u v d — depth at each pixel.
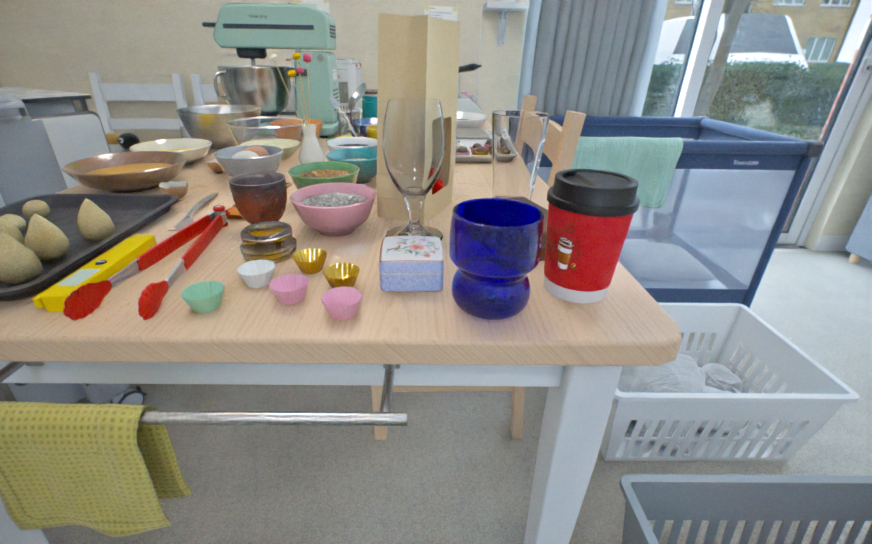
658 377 1.181
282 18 1.156
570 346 0.378
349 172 0.742
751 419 1.054
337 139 0.967
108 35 1.926
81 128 0.975
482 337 0.382
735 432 1.082
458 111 1.673
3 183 0.869
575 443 0.487
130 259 0.491
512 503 1.034
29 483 0.382
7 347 0.375
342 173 0.738
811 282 2.089
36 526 0.407
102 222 0.542
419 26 0.530
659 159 1.397
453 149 0.681
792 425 1.068
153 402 1.313
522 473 1.108
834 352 1.589
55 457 0.364
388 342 0.376
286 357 0.382
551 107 2.003
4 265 0.432
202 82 2.017
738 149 1.404
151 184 0.741
